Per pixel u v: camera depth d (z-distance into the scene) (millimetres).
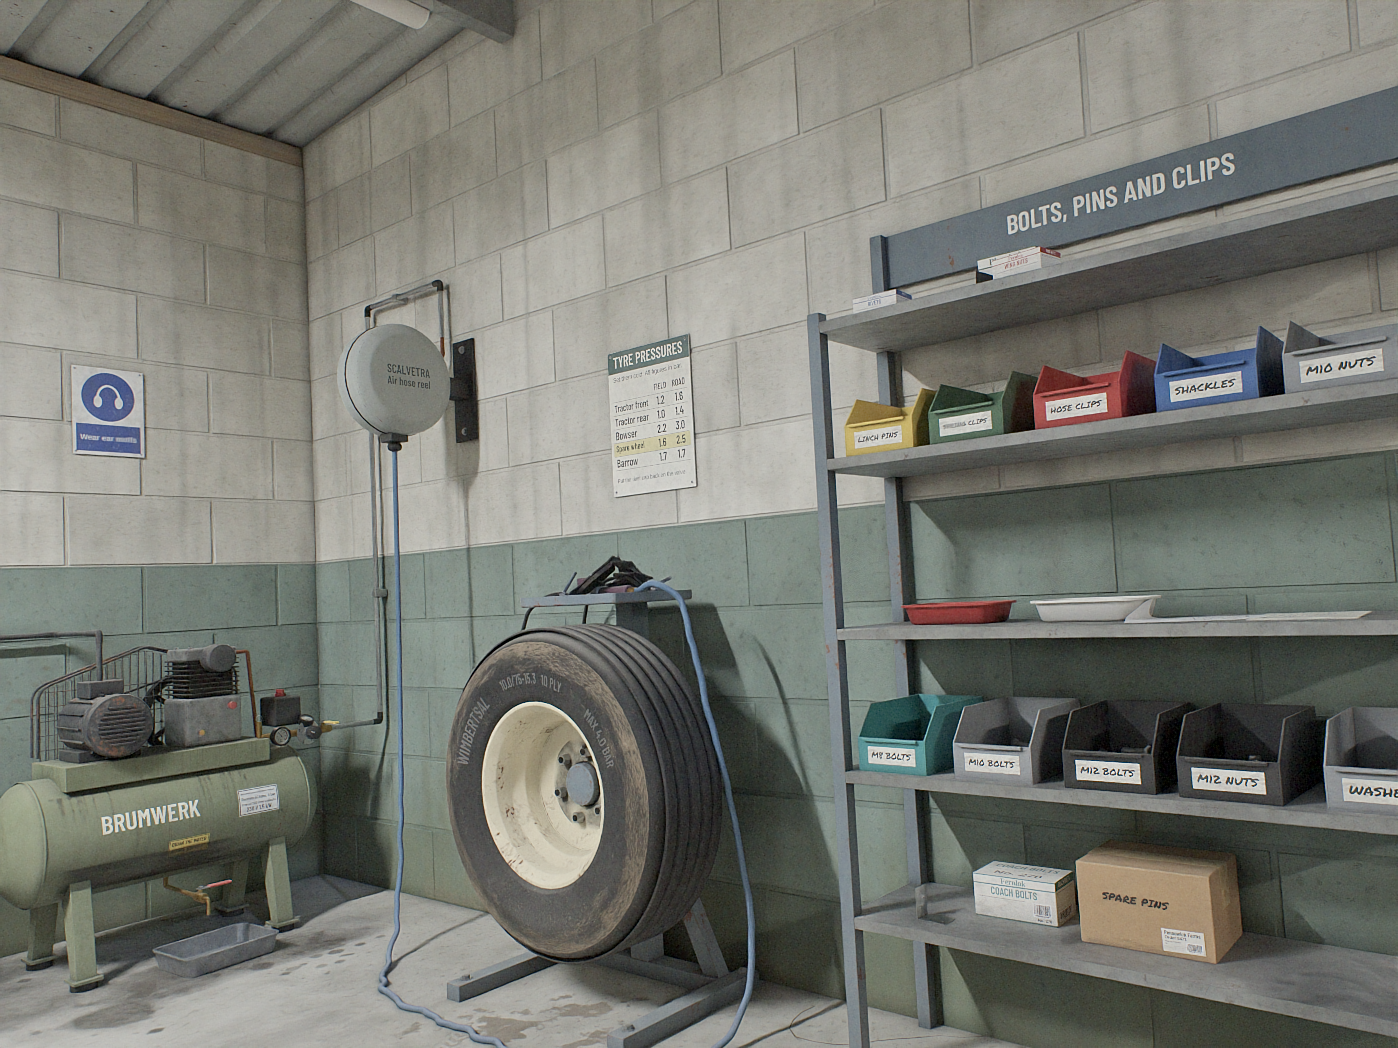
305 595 3921
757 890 2619
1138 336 2050
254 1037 2427
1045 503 2162
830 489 2147
